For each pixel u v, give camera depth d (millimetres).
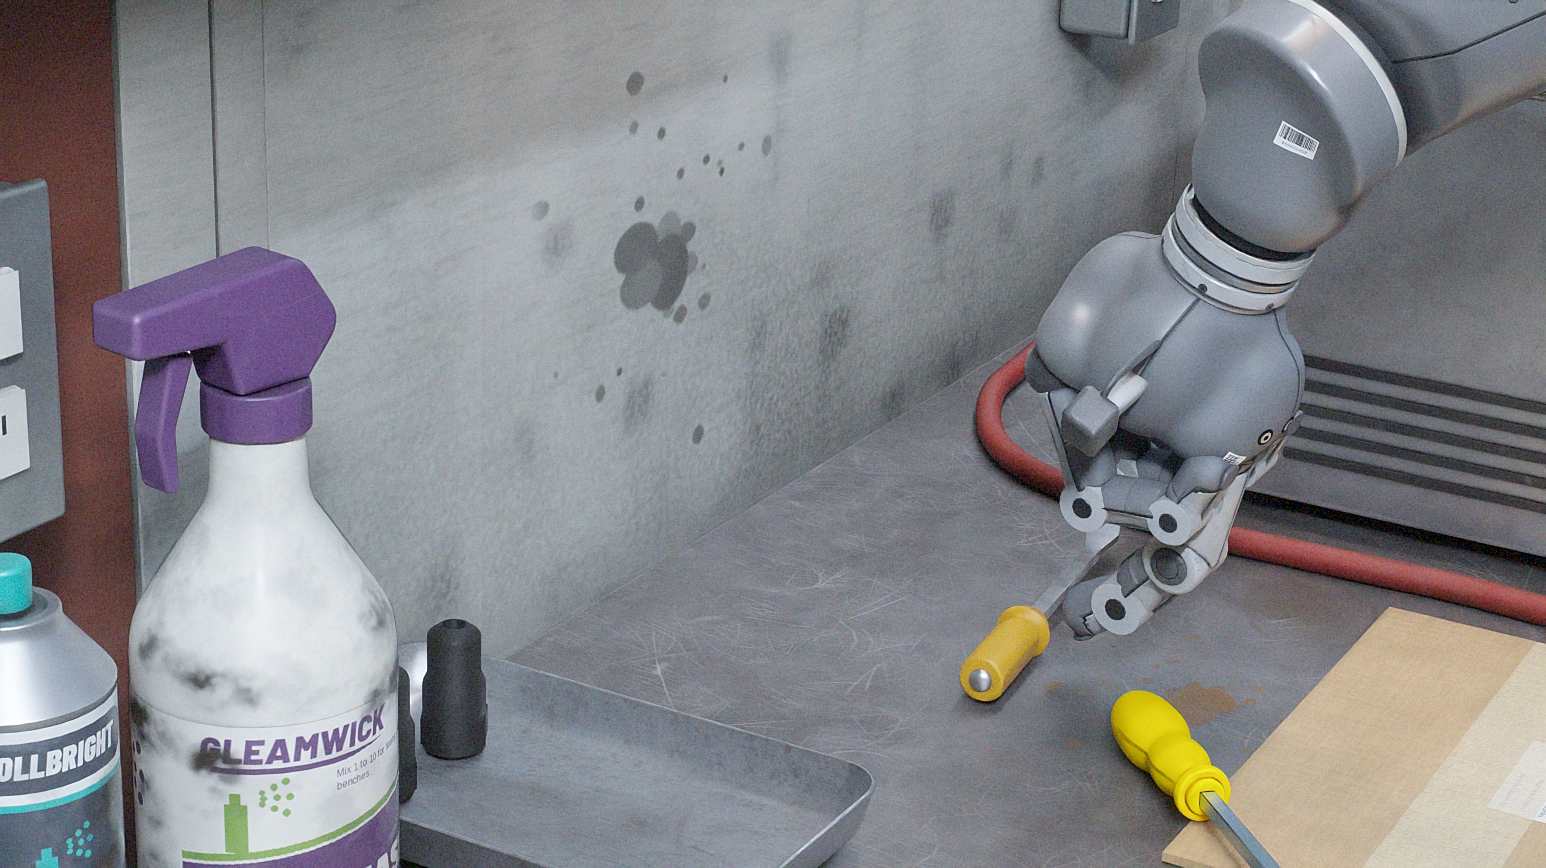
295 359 926
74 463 1009
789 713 1244
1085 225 1831
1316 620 1363
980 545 1437
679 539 1428
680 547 1430
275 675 921
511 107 1212
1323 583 1407
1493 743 1231
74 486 1012
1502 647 1329
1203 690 1281
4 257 880
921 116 1577
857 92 1501
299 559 931
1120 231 1890
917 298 1623
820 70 1458
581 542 1341
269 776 931
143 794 953
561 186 1260
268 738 927
